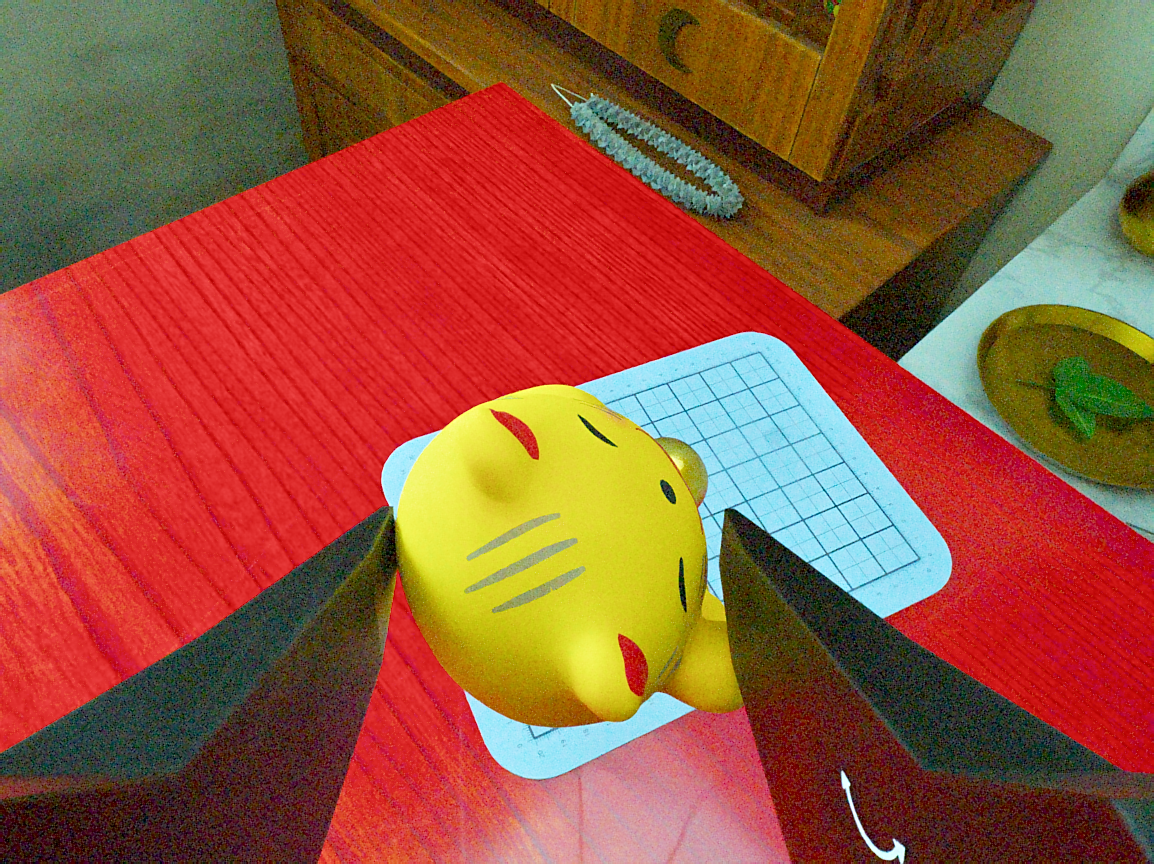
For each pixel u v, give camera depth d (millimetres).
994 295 828
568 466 108
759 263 827
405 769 426
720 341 616
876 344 1057
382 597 116
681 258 669
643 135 918
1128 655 498
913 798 73
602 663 99
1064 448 716
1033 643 497
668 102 944
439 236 660
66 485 504
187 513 500
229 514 502
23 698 432
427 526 111
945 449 577
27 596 463
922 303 1101
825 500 542
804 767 95
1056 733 76
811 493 544
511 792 424
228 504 506
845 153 816
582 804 424
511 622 104
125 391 548
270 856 87
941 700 80
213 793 75
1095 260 872
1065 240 888
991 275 1159
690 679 119
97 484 506
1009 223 1103
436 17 1041
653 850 414
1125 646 502
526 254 656
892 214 890
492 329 607
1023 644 496
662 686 120
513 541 104
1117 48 917
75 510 495
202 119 1506
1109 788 57
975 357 776
